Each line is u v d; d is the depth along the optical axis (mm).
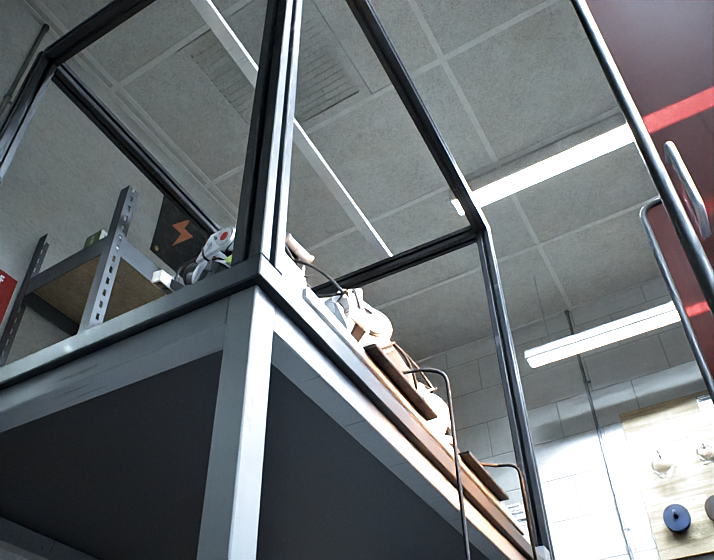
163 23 2501
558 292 3679
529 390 3663
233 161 2997
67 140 2419
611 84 1060
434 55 2601
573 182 3084
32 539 1120
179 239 2817
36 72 1502
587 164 3004
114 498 1020
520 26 2508
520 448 1539
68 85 1608
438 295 3699
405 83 1605
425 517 1072
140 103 2767
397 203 3186
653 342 3419
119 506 1043
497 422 3663
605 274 3566
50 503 1038
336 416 760
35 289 1937
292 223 3286
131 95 2737
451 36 2540
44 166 2274
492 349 3945
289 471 945
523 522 3278
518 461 1518
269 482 973
